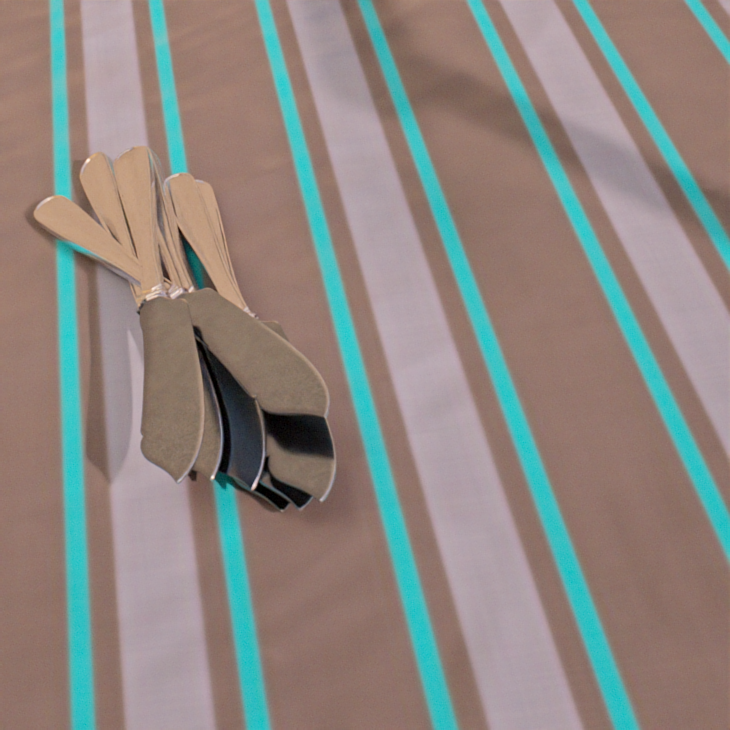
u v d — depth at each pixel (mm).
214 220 613
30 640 461
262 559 481
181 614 466
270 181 643
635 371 538
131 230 587
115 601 471
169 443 490
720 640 444
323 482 482
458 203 623
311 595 468
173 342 529
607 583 464
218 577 476
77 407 542
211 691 442
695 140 646
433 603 463
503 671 441
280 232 615
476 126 666
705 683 433
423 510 493
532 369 542
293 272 595
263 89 701
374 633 455
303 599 467
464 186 632
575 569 469
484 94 685
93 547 490
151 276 560
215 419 516
